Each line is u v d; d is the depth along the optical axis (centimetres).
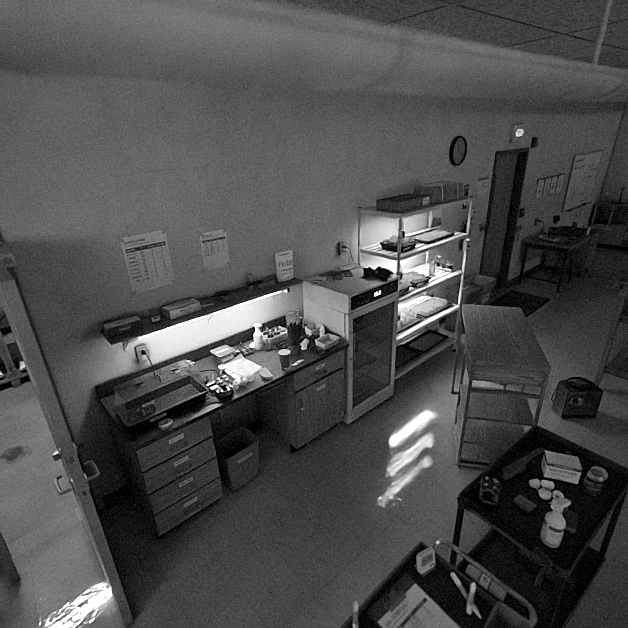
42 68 43.7
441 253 510.7
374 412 388.2
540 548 172.8
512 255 659.1
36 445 363.6
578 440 342.5
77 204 232.0
